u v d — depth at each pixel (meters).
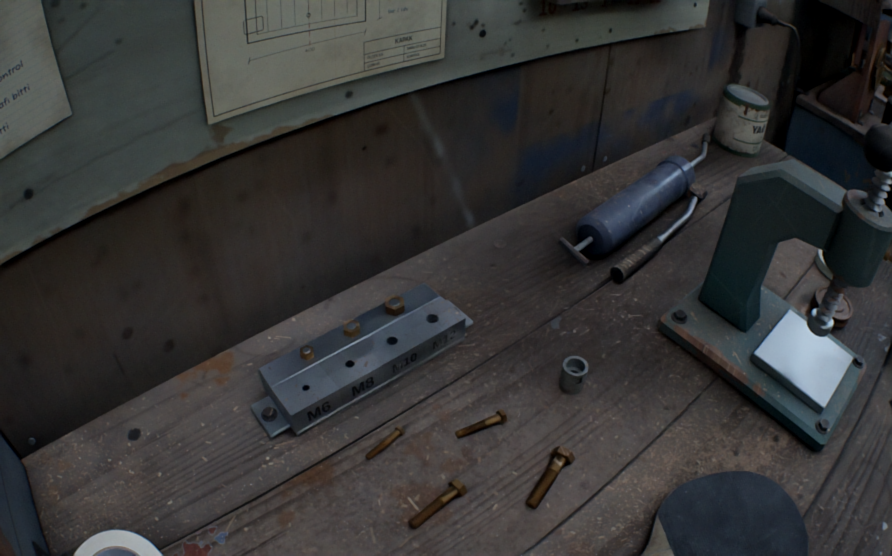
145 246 0.525
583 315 0.672
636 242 0.778
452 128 0.722
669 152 0.982
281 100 0.520
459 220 0.827
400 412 0.570
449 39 0.611
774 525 0.449
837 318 0.650
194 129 0.477
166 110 0.448
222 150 0.509
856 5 1.169
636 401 0.580
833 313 0.528
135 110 0.426
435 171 0.744
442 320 0.613
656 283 0.716
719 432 0.546
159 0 0.385
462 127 0.732
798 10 1.278
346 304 0.677
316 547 0.455
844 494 0.472
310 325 0.650
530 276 0.720
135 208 0.497
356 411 0.565
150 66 0.414
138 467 0.494
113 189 0.449
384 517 0.481
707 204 0.861
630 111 0.967
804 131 1.527
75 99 0.380
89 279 0.495
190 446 0.520
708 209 0.851
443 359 0.619
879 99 1.619
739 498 0.475
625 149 1.021
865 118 1.451
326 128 0.602
